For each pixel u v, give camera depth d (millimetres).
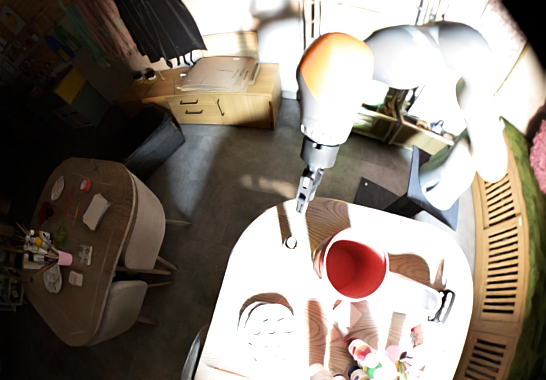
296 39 1047
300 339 567
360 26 670
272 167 1540
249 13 941
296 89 1535
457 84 214
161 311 1495
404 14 419
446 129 934
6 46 1011
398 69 210
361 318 526
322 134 315
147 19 1014
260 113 1472
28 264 866
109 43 1259
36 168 2796
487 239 721
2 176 3709
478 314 649
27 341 1911
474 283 795
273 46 1177
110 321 842
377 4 466
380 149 1323
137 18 1006
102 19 982
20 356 1918
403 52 177
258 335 581
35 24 848
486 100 143
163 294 1525
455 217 543
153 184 1810
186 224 1563
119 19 1001
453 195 488
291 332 558
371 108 1344
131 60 1583
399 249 537
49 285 897
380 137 1295
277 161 1541
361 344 440
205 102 1517
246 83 1242
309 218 654
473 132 251
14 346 2010
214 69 1275
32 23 807
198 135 1816
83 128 2532
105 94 2205
